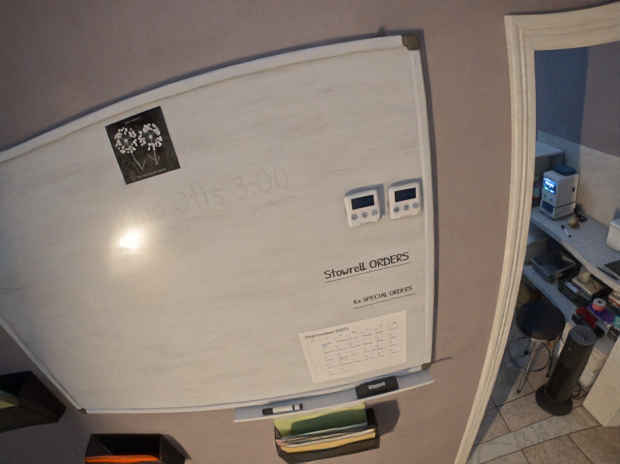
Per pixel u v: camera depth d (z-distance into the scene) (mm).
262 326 780
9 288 679
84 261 664
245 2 495
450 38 545
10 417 810
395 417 1051
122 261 672
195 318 754
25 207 593
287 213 659
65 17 459
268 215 657
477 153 650
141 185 605
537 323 1615
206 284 715
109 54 502
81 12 460
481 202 702
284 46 535
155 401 896
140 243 658
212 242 672
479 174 672
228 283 718
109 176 590
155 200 621
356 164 628
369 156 623
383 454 1194
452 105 603
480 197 696
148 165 589
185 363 821
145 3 472
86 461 944
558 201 1771
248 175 618
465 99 599
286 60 528
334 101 574
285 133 591
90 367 818
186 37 510
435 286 792
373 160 627
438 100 597
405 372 900
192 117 562
